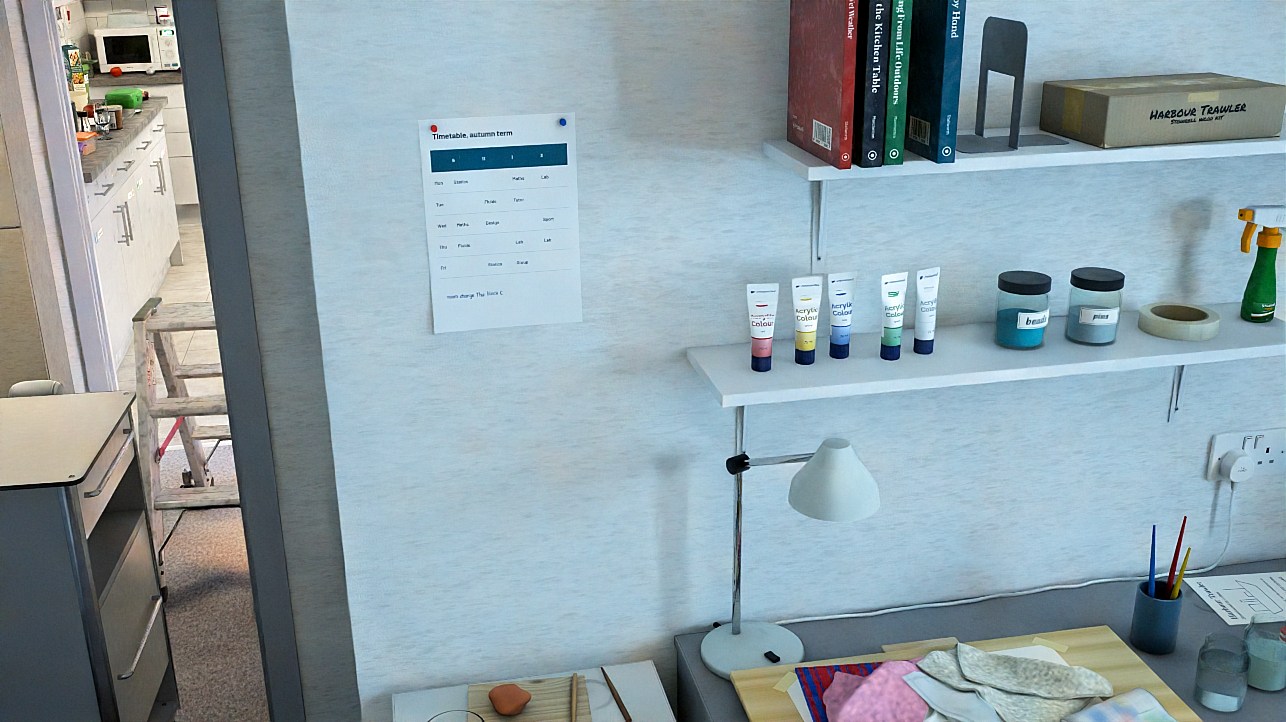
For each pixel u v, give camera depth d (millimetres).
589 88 1700
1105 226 1933
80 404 2595
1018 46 1645
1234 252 1997
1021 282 1796
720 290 1838
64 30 7130
